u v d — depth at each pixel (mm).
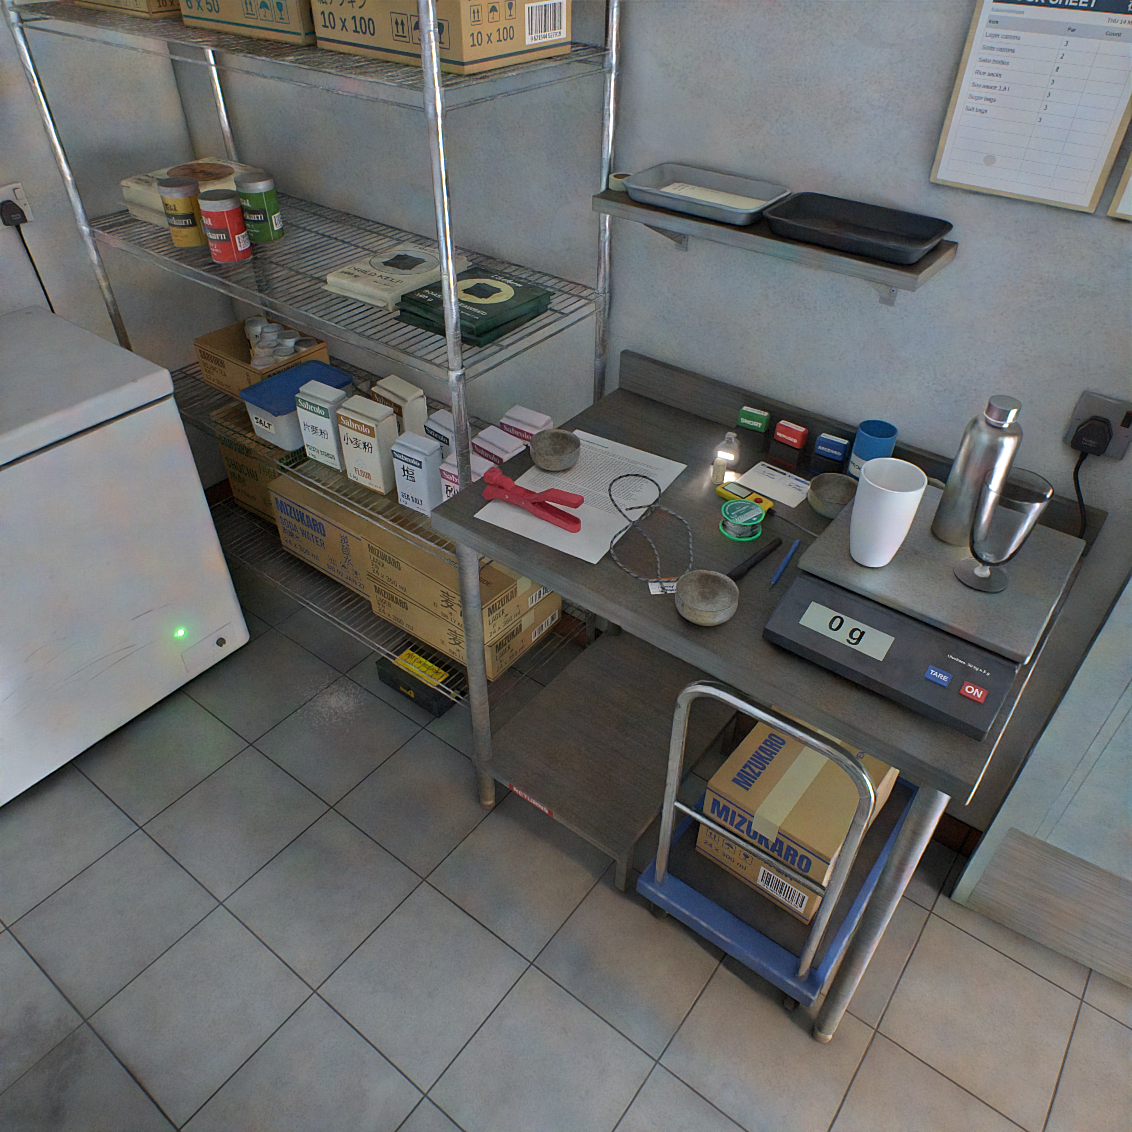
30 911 1796
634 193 1402
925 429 1473
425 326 1548
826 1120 1518
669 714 1995
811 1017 1653
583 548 1386
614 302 1737
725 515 1401
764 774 1607
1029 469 1400
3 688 1833
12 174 2022
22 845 1914
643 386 1763
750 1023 1643
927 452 1474
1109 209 1141
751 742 1665
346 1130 1497
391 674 2244
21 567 1759
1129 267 1177
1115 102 1081
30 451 1679
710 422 1700
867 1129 1509
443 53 1252
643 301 1693
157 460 1910
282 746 2134
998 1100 1546
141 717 2199
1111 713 1394
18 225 2047
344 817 1980
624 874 1804
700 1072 1576
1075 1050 1613
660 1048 1606
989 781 1777
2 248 2067
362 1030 1624
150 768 2078
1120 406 1262
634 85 1477
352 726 2185
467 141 1756
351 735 2163
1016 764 1714
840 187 1355
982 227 1262
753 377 1628
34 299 2168
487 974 1708
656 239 1604
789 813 1543
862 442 1431
